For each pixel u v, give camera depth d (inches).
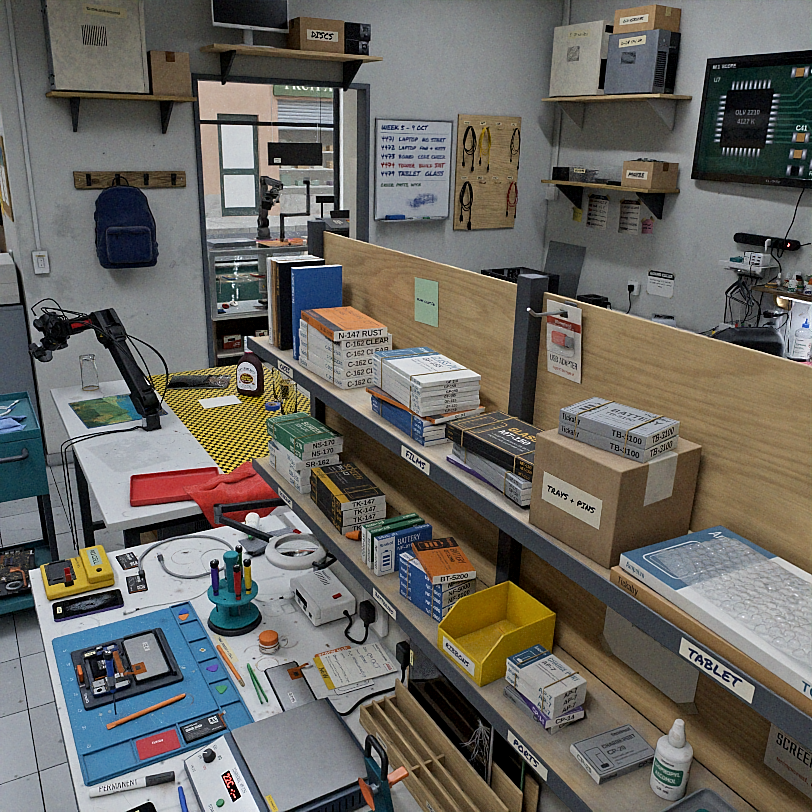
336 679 59.97
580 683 36.93
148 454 98.95
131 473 93.35
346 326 51.24
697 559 29.19
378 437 44.93
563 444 31.60
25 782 87.21
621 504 29.73
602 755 35.10
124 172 158.95
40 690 101.74
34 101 147.57
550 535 33.14
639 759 34.91
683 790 33.19
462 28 188.60
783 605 26.37
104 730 54.11
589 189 203.11
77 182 155.04
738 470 31.25
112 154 157.44
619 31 174.48
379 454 59.94
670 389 33.73
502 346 43.99
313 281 56.45
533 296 39.89
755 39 155.96
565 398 39.91
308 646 63.93
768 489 30.15
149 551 77.67
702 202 173.10
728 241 168.75
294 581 69.92
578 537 31.65
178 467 95.38
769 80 152.28
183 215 168.37
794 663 23.40
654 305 189.74
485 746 47.35
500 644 39.86
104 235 155.42
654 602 27.79
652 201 180.52
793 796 31.14
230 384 127.12
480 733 47.65
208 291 175.85
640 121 184.95
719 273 172.00
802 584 27.67
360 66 178.45
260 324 267.15
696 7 166.75
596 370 37.60
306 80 172.60
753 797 32.95
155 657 60.96
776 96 151.43
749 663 24.50
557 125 209.96
